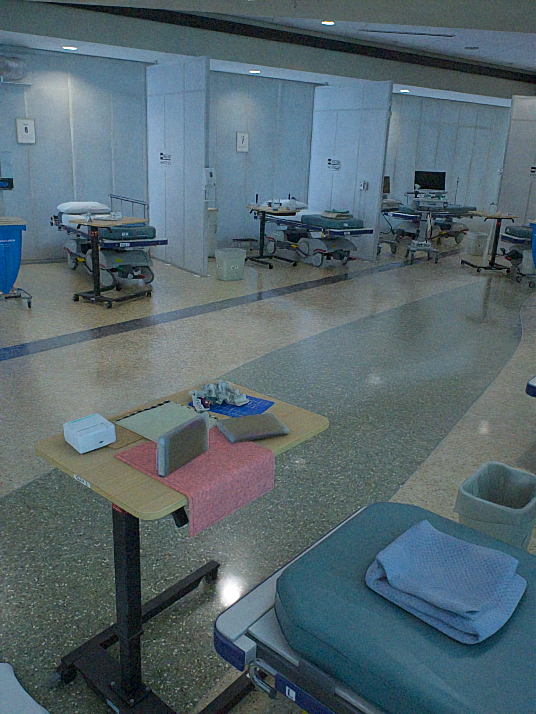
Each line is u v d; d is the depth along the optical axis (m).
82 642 2.171
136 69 8.760
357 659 1.344
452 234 12.475
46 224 8.654
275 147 10.446
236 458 1.682
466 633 1.369
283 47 8.726
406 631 1.395
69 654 2.021
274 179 10.613
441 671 1.291
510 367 5.247
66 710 1.909
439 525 1.802
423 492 3.237
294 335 5.881
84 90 8.438
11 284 6.401
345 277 8.718
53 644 2.157
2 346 5.206
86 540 2.726
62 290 7.235
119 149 8.943
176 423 1.873
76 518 2.882
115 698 1.869
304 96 10.489
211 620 2.298
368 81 9.941
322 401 4.357
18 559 2.584
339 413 4.170
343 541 1.708
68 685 1.997
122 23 7.398
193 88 7.824
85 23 7.165
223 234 10.344
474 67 10.949
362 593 1.509
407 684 1.274
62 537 2.740
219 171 9.968
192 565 2.595
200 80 7.657
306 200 11.131
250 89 9.869
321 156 10.668
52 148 8.417
